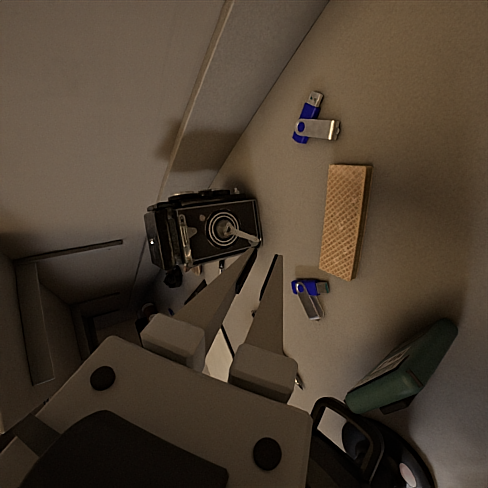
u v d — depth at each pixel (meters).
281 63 0.242
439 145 0.150
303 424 0.051
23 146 0.233
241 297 0.424
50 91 0.194
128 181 0.368
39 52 0.162
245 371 0.067
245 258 0.127
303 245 0.279
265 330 0.084
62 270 0.606
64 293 0.817
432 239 0.164
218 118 0.291
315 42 0.212
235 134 0.333
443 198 0.154
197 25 0.191
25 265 0.457
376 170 0.192
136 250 0.676
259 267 0.361
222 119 0.295
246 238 0.314
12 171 0.255
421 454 0.187
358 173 0.194
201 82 0.233
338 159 0.220
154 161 0.347
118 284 0.982
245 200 0.324
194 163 0.363
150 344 0.074
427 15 0.136
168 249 0.274
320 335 0.278
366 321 0.223
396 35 0.155
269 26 0.198
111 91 0.219
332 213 0.223
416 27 0.144
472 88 0.127
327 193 0.223
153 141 0.308
